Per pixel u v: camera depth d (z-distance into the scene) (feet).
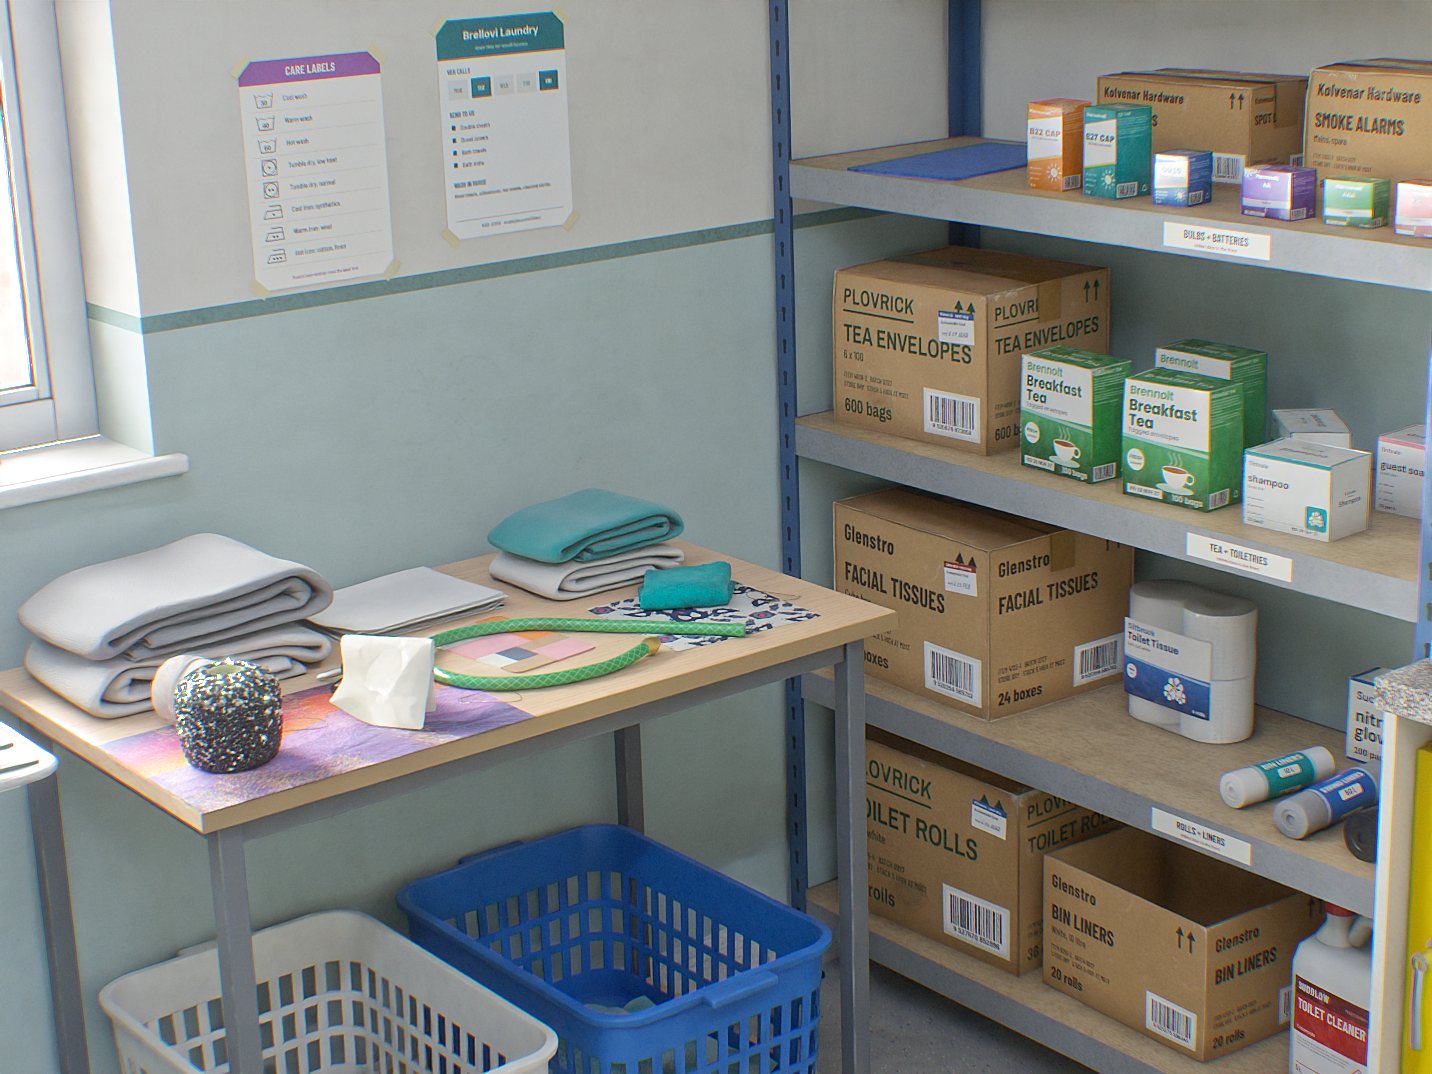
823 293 12.551
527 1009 10.600
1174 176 10.328
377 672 9.355
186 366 10.392
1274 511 10.275
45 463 10.320
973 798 12.126
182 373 10.387
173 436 10.420
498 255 11.264
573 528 10.728
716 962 11.524
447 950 11.067
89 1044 10.760
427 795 11.629
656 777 12.505
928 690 12.216
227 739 8.804
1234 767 11.243
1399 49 10.702
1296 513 10.191
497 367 11.386
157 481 10.416
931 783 12.357
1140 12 11.818
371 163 10.745
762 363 12.390
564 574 10.714
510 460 11.538
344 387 10.895
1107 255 12.301
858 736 10.612
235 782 8.789
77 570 9.953
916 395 11.906
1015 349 11.623
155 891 10.812
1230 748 11.472
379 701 9.337
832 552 12.957
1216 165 10.773
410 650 9.308
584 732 9.679
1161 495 10.745
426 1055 11.673
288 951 11.072
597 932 12.147
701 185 11.918
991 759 11.692
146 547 10.446
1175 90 10.871
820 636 10.210
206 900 10.985
